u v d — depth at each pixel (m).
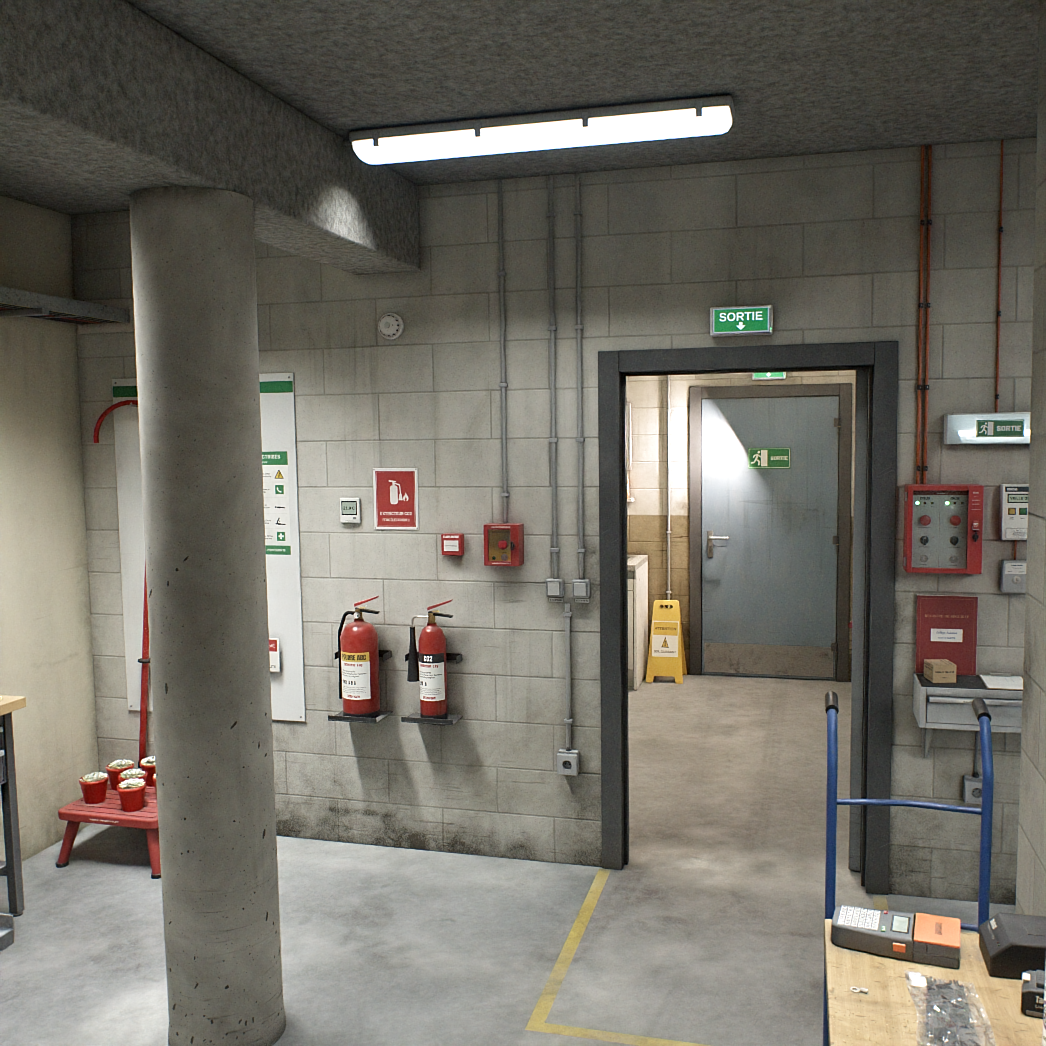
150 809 4.382
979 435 3.709
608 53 2.797
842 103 3.251
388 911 3.943
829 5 2.495
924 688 3.695
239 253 2.874
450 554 4.325
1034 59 2.873
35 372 4.499
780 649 7.542
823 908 3.911
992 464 3.789
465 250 4.235
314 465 4.496
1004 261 3.718
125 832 4.771
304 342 4.457
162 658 2.909
